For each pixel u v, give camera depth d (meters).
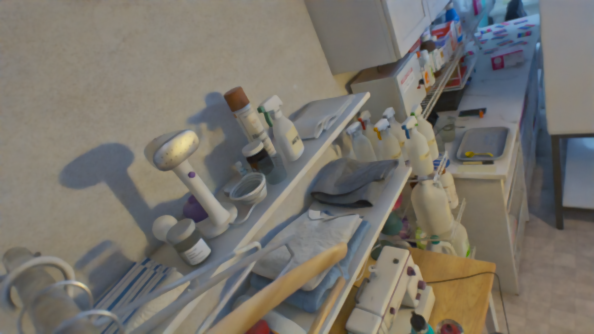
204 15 0.960
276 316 0.862
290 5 1.243
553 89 1.626
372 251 1.620
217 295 0.991
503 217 1.602
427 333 1.009
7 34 0.631
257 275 1.032
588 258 1.882
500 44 2.583
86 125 0.731
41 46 0.670
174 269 0.668
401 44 1.224
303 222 1.104
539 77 2.885
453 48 1.922
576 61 1.506
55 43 0.688
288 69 1.234
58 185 0.691
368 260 1.605
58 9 0.692
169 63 0.878
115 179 0.776
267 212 0.783
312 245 0.970
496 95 1.997
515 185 1.847
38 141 0.666
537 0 3.321
